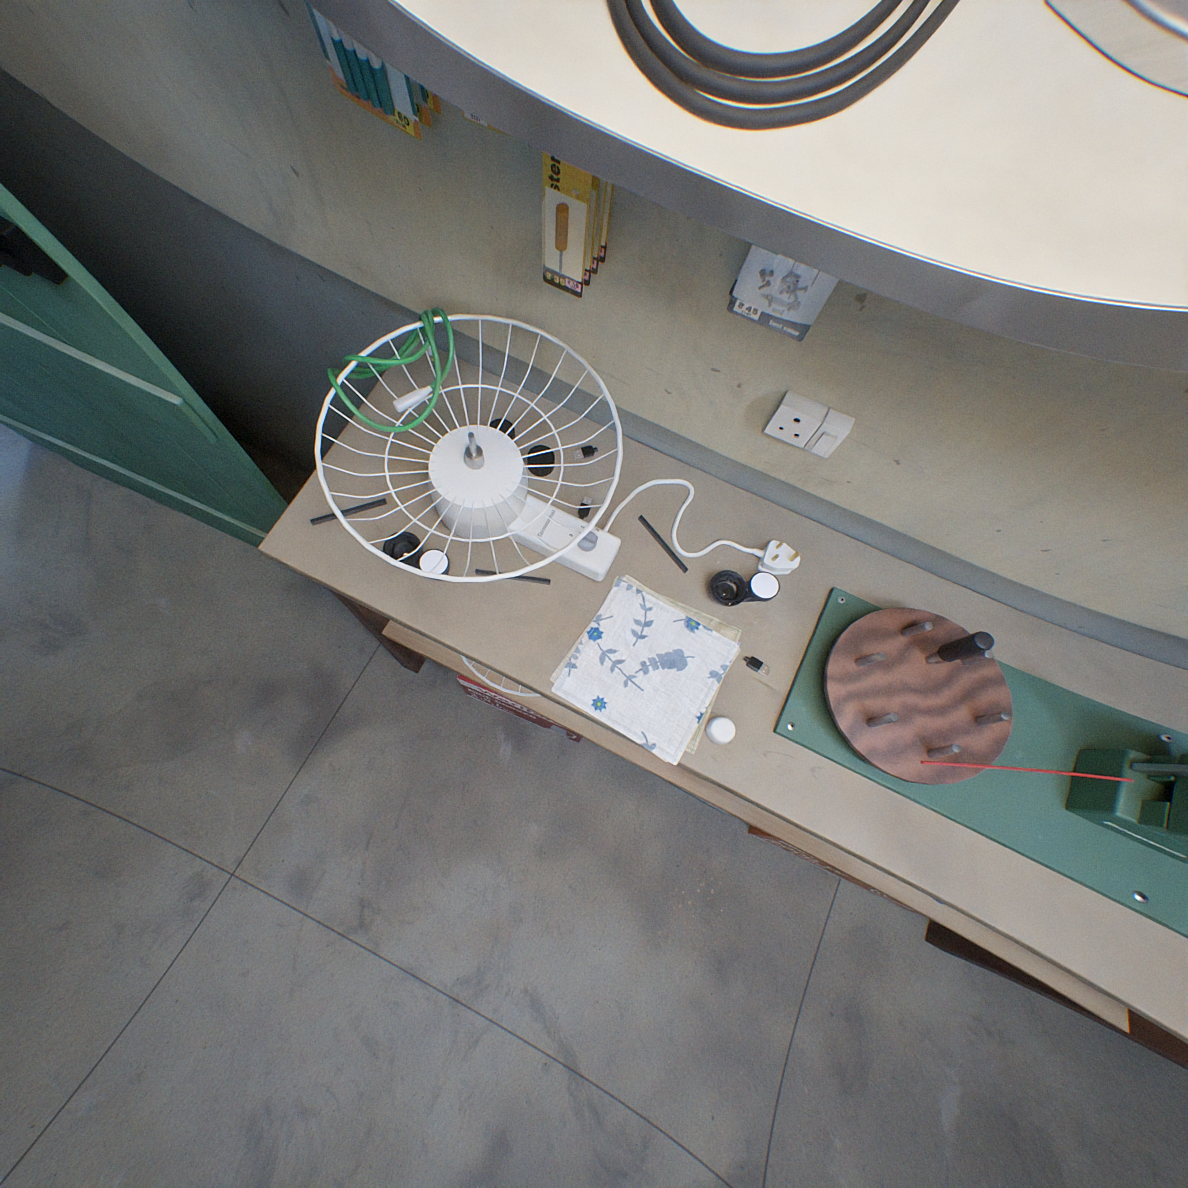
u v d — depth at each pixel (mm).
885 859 757
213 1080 1388
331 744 1588
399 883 1502
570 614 828
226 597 1688
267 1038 1406
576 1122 1387
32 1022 1416
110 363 913
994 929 755
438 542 850
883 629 780
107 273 1279
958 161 300
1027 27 315
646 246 627
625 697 794
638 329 726
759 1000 1468
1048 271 285
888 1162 1410
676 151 299
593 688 795
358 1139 1367
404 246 790
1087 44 312
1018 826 765
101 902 1470
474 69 309
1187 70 300
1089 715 809
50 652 1626
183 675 1623
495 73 305
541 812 1563
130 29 760
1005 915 747
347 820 1538
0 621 1645
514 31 312
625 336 745
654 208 590
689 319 680
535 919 1493
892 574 867
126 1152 1365
